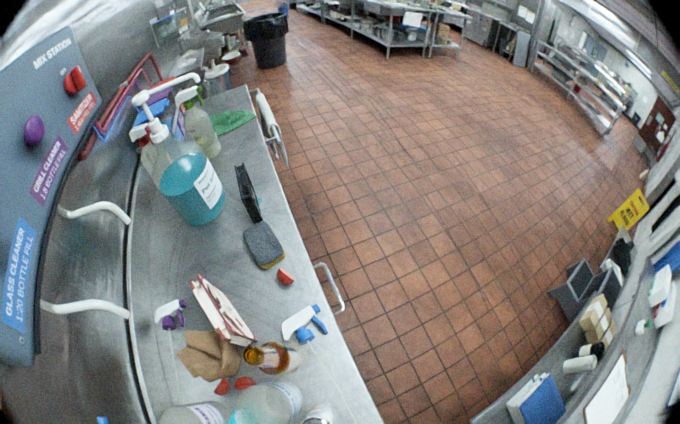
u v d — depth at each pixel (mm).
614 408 218
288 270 576
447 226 1673
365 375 1193
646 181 2037
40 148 145
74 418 116
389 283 1474
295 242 614
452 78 2955
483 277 1464
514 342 1211
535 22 2887
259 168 749
